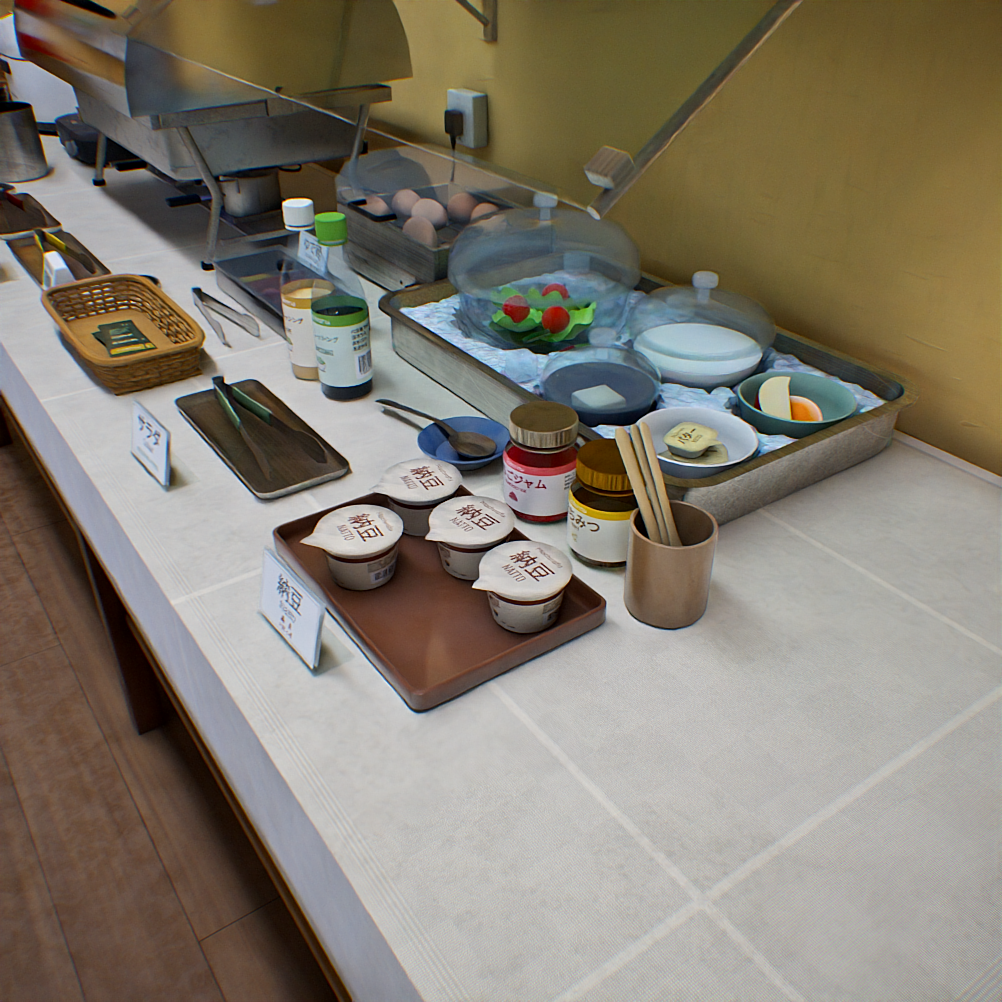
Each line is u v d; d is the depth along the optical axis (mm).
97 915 1381
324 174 1834
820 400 937
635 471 709
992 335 893
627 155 509
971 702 649
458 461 875
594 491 738
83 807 1541
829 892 527
